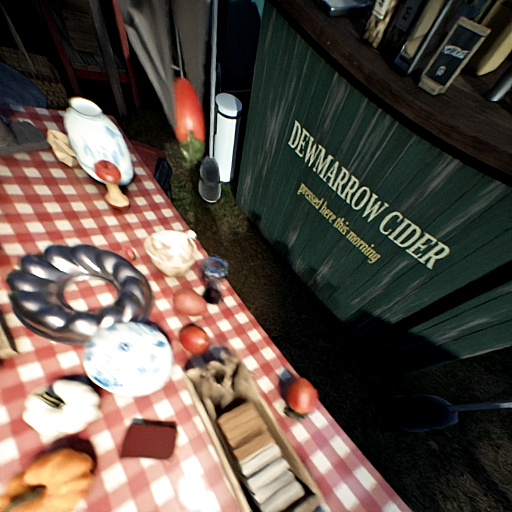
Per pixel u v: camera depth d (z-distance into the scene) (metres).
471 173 0.976
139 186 0.582
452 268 1.099
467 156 0.971
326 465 0.348
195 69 0.341
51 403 0.278
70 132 0.483
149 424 0.331
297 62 1.336
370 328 1.513
